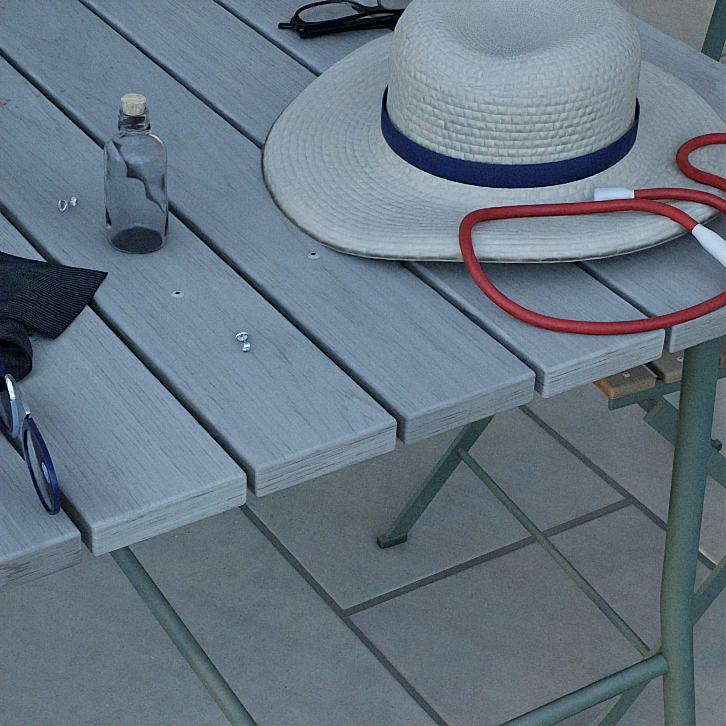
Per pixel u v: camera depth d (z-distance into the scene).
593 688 1.569
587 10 1.255
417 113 1.221
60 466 0.990
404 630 1.989
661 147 1.301
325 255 1.186
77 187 1.247
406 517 2.094
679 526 1.527
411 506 2.089
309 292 1.147
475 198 1.216
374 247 1.171
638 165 1.269
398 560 2.087
